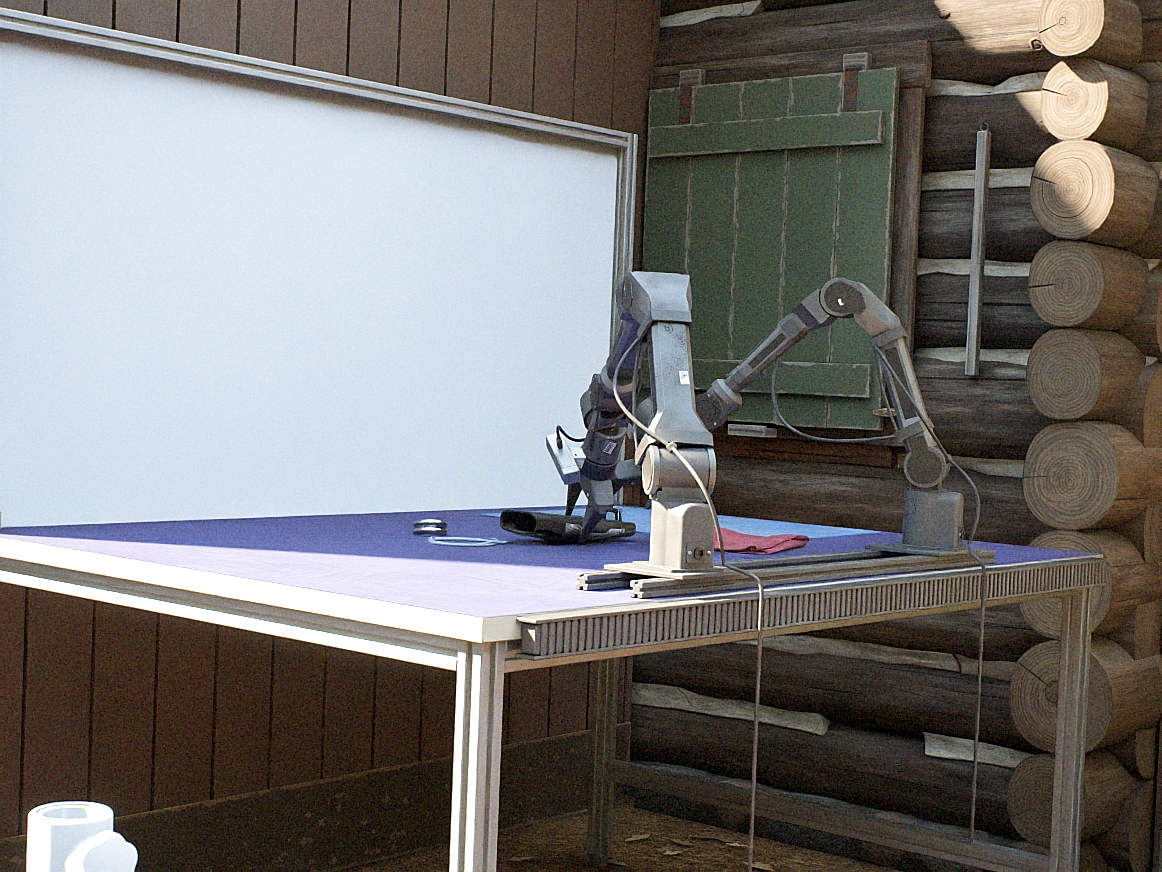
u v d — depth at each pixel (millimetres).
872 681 3934
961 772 3787
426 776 3806
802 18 4024
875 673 3938
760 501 4089
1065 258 3435
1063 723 3050
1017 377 3675
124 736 3232
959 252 3808
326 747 3599
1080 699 3039
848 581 2470
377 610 2050
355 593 2101
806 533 3194
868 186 3841
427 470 3375
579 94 4070
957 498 2698
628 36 4189
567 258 3634
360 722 3665
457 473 3434
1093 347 3410
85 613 3157
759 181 4025
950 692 3807
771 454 4106
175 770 3322
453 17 3758
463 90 3791
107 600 2421
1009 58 3694
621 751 4298
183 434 2959
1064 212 3430
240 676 3424
